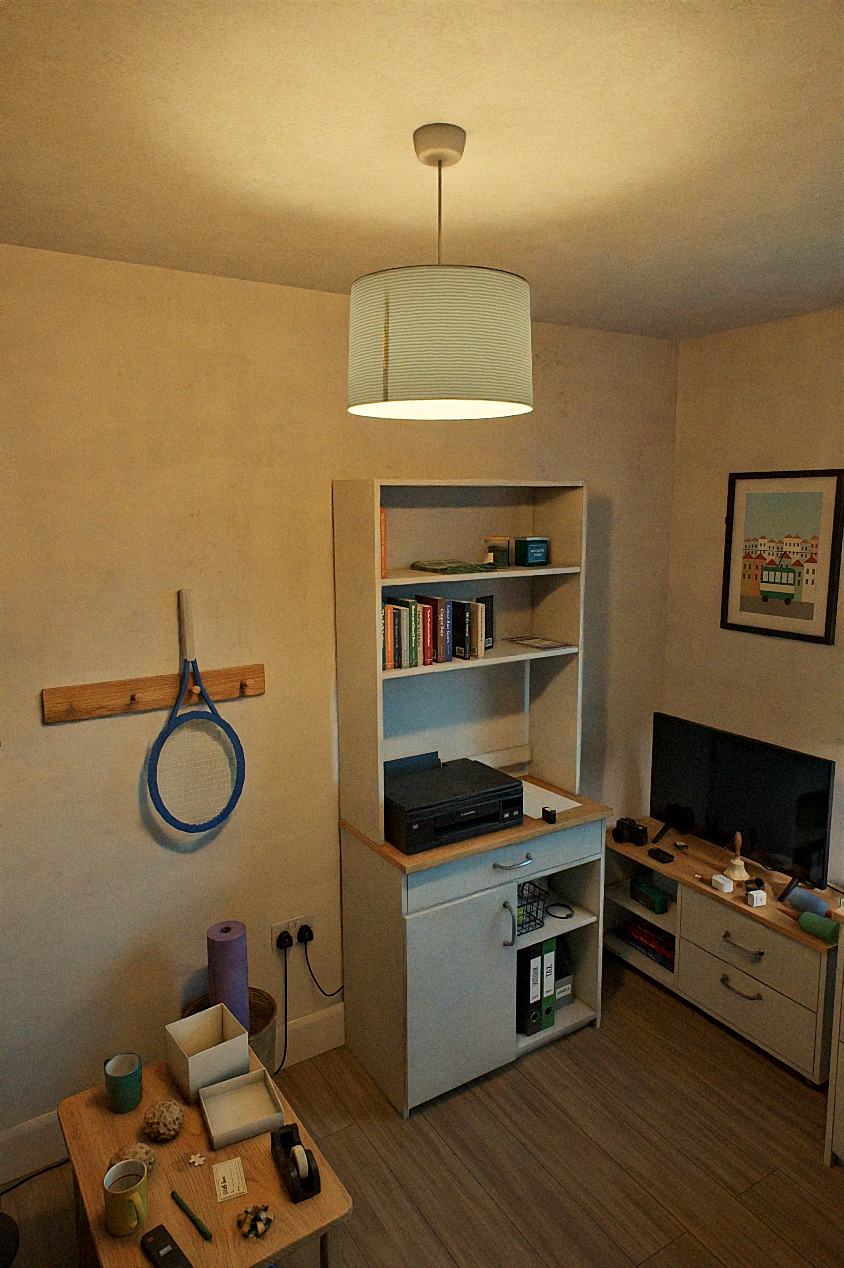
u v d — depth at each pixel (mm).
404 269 1278
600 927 2798
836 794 2821
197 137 1388
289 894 2612
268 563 2424
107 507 2166
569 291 2417
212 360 2260
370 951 2541
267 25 1065
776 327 2854
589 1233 2080
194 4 1022
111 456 2155
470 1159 2303
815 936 2503
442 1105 2503
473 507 2749
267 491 2393
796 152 1466
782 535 2886
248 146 1421
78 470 2117
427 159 1383
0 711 2097
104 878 2294
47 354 2046
